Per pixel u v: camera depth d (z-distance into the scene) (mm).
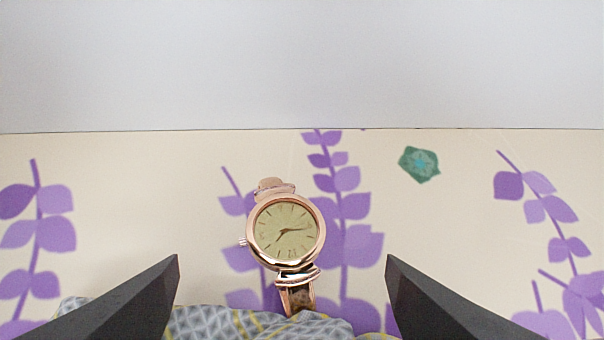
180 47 157
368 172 205
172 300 111
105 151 194
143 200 180
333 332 106
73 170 185
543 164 225
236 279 162
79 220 169
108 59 158
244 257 169
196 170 193
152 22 144
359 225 185
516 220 197
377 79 187
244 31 154
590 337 161
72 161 188
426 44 169
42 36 142
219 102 191
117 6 136
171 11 141
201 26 149
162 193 183
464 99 208
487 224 194
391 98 202
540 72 192
